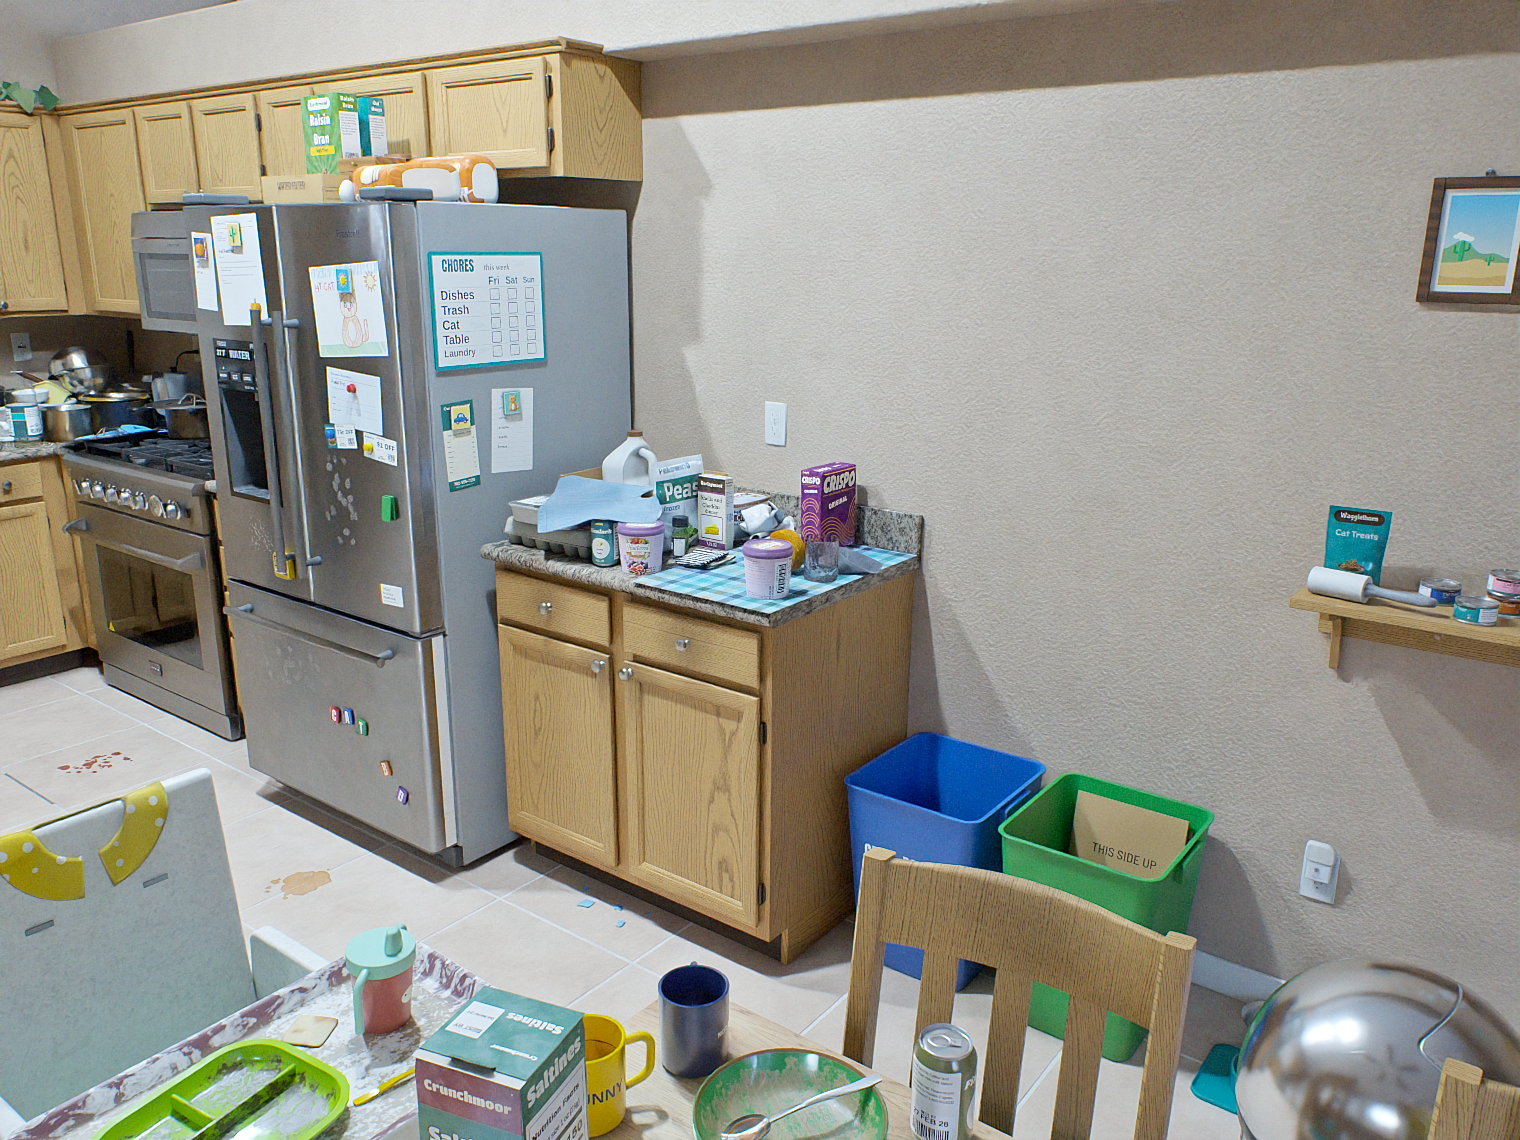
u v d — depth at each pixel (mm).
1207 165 2376
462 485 2977
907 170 2777
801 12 2673
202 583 3905
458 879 3190
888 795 2921
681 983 1379
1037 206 2606
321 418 3000
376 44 3567
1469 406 2190
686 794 2782
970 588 2912
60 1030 1443
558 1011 1073
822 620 2685
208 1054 1318
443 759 3084
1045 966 1333
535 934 2938
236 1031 1347
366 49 3600
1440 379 2209
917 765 3025
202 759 3916
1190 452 2518
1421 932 2440
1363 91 2186
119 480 4110
